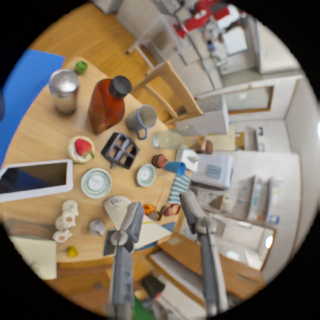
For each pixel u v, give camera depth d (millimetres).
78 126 229
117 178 329
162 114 1462
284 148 1319
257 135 1729
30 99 170
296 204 751
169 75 405
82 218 237
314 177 526
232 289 497
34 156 149
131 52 956
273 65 638
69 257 167
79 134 234
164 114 1494
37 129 150
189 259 1136
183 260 1099
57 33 341
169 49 1040
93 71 228
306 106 613
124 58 909
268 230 1518
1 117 106
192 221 52
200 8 374
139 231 65
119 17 645
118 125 320
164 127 486
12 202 99
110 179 289
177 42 645
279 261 554
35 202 144
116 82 104
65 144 208
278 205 980
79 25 437
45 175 133
